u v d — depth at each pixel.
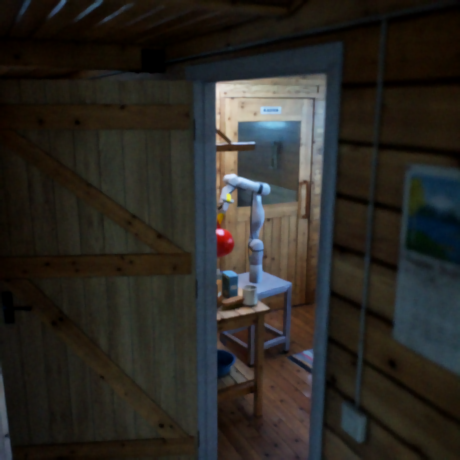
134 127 2.055
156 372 2.336
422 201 1.070
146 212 2.153
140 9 1.446
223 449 2.787
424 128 1.048
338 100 1.273
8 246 2.136
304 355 3.818
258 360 2.981
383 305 1.213
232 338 3.801
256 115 4.121
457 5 0.967
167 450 2.429
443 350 1.057
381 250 1.200
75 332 2.245
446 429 1.080
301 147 4.392
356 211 1.266
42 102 2.010
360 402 1.331
